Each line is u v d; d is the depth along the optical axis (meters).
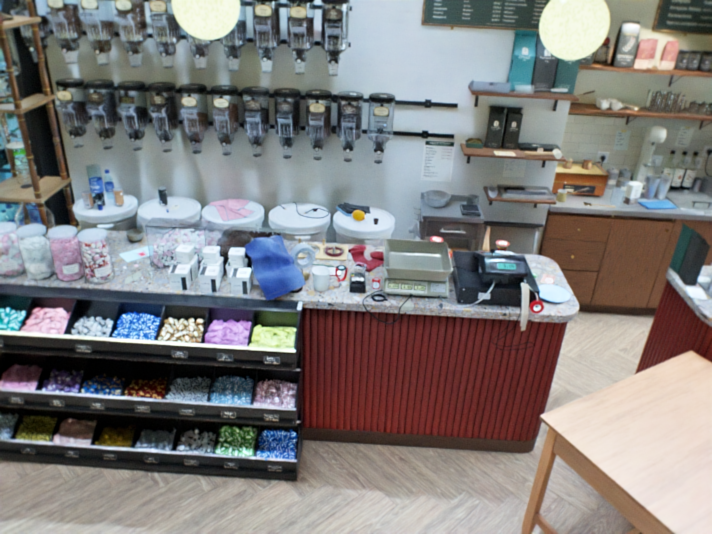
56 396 2.840
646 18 4.075
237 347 2.652
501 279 2.820
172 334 2.721
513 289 2.797
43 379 2.919
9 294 2.783
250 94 3.705
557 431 2.402
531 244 4.362
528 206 4.218
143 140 4.108
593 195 4.375
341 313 2.894
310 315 2.910
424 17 3.635
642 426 2.441
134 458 3.022
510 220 4.277
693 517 2.045
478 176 4.127
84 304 2.789
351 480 3.078
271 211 4.106
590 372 3.963
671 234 4.226
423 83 3.839
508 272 2.756
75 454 3.021
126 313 2.803
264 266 2.851
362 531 2.810
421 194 4.194
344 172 4.157
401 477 3.109
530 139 3.984
